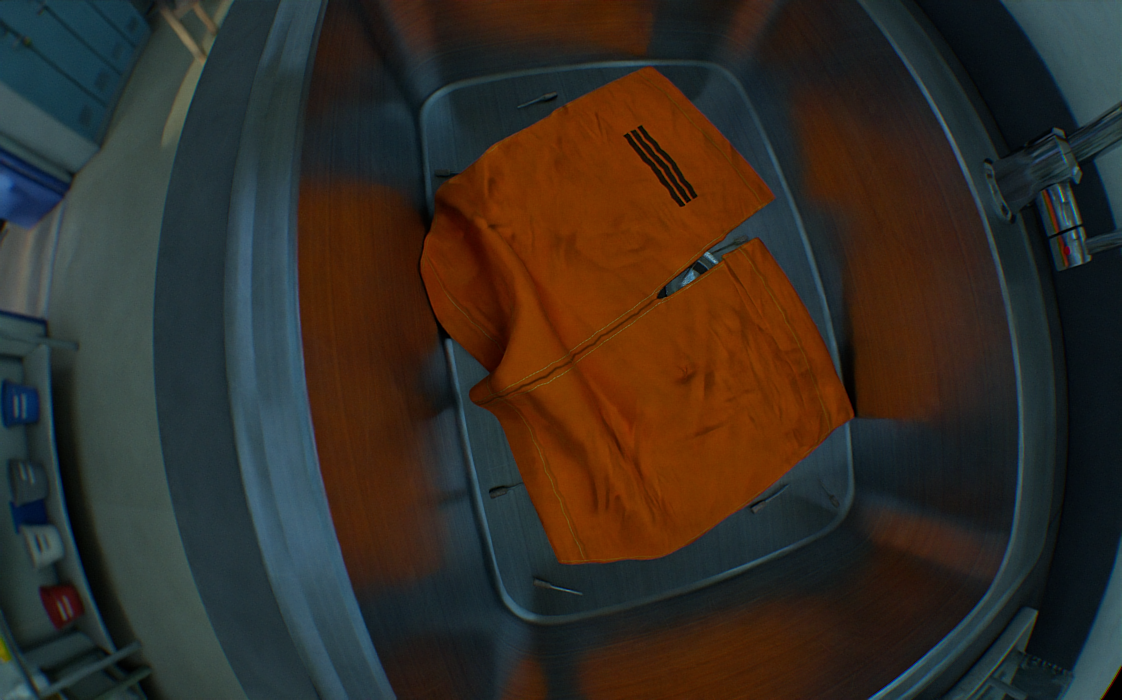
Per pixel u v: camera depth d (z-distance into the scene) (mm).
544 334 276
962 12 128
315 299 140
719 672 176
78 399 949
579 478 293
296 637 104
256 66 146
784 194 338
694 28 312
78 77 779
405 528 171
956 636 96
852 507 287
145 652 768
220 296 127
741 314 317
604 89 351
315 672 101
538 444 301
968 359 166
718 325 312
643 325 314
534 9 278
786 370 304
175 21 792
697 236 323
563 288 315
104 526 867
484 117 347
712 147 337
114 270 1036
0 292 1039
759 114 345
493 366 311
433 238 319
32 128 603
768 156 344
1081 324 103
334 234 162
